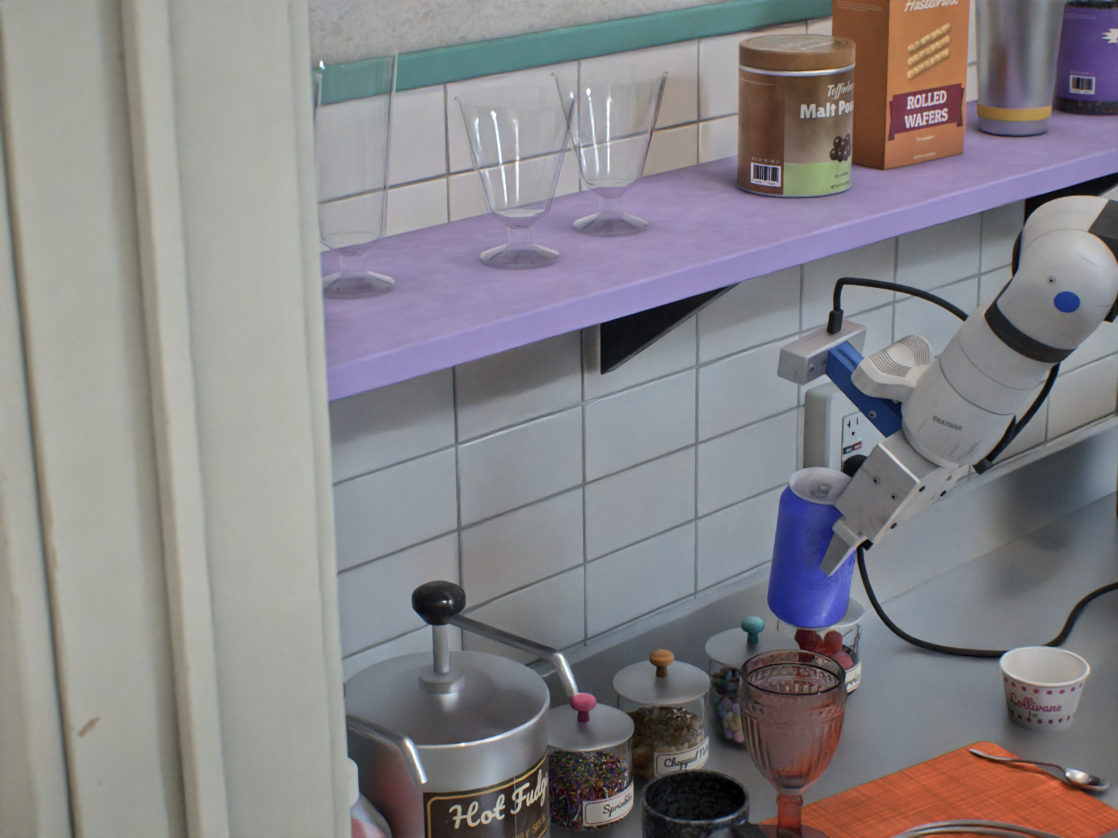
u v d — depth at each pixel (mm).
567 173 1867
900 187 1855
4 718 832
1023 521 2473
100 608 824
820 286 2157
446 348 1453
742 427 2123
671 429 2044
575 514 1975
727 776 1757
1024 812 1868
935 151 1959
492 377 1859
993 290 2381
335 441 1748
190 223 813
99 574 820
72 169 771
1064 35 2143
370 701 1631
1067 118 2141
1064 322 1465
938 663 2161
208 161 813
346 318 1491
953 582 2355
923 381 1568
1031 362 1505
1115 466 2596
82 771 835
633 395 1995
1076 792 1900
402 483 1812
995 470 2431
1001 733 2014
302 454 879
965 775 1934
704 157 1989
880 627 2246
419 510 1833
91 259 786
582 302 1537
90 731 834
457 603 1609
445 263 1630
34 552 803
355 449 1766
